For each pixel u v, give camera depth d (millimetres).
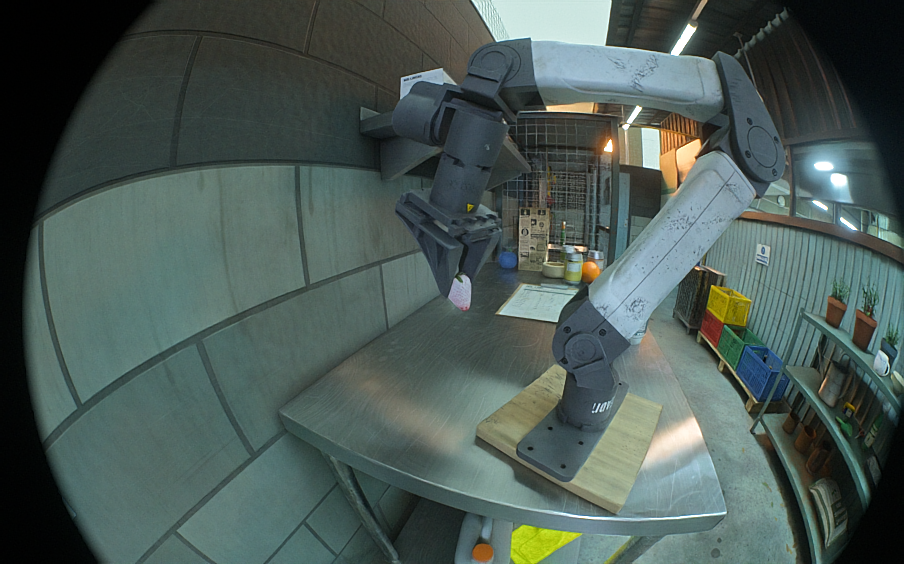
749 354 1294
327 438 298
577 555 564
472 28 777
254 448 295
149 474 121
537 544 619
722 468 866
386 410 357
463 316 679
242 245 270
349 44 315
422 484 254
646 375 408
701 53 1110
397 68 465
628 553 249
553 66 166
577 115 1034
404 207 292
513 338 562
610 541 729
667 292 206
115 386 103
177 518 136
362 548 536
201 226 207
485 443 303
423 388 407
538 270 1150
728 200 149
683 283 2539
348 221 458
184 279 197
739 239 1815
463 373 446
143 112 73
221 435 244
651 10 829
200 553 144
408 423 335
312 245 389
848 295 363
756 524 467
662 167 3918
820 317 601
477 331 597
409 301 707
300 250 368
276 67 217
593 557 681
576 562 542
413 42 480
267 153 269
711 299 2003
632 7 885
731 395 1371
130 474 92
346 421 330
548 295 815
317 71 286
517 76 180
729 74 87
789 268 1061
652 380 393
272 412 335
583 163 2145
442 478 255
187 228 189
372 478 595
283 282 346
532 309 704
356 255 495
